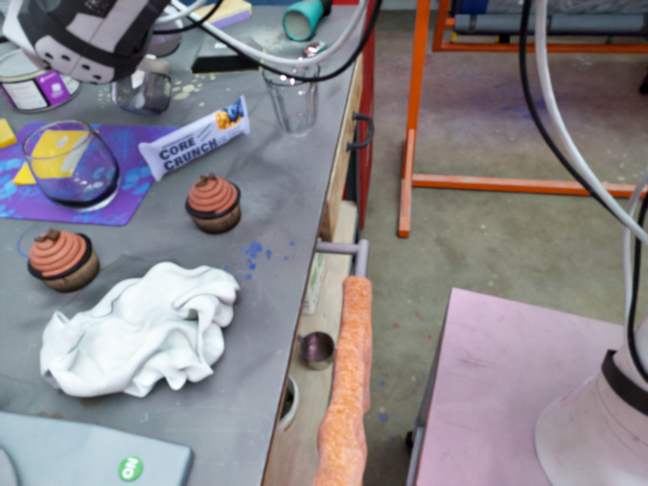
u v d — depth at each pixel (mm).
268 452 364
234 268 491
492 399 563
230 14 915
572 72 2426
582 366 585
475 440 532
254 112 699
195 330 405
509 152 2003
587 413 433
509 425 541
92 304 470
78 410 394
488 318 640
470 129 2135
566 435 470
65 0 334
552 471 493
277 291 467
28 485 312
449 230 1711
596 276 1530
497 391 569
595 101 2229
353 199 1389
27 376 419
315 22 831
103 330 415
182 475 335
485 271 1572
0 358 433
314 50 823
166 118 703
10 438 335
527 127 2119
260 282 476
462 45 1630
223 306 425
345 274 1203
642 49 1542
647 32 1439
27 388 411
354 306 476
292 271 483
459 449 526
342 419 398
